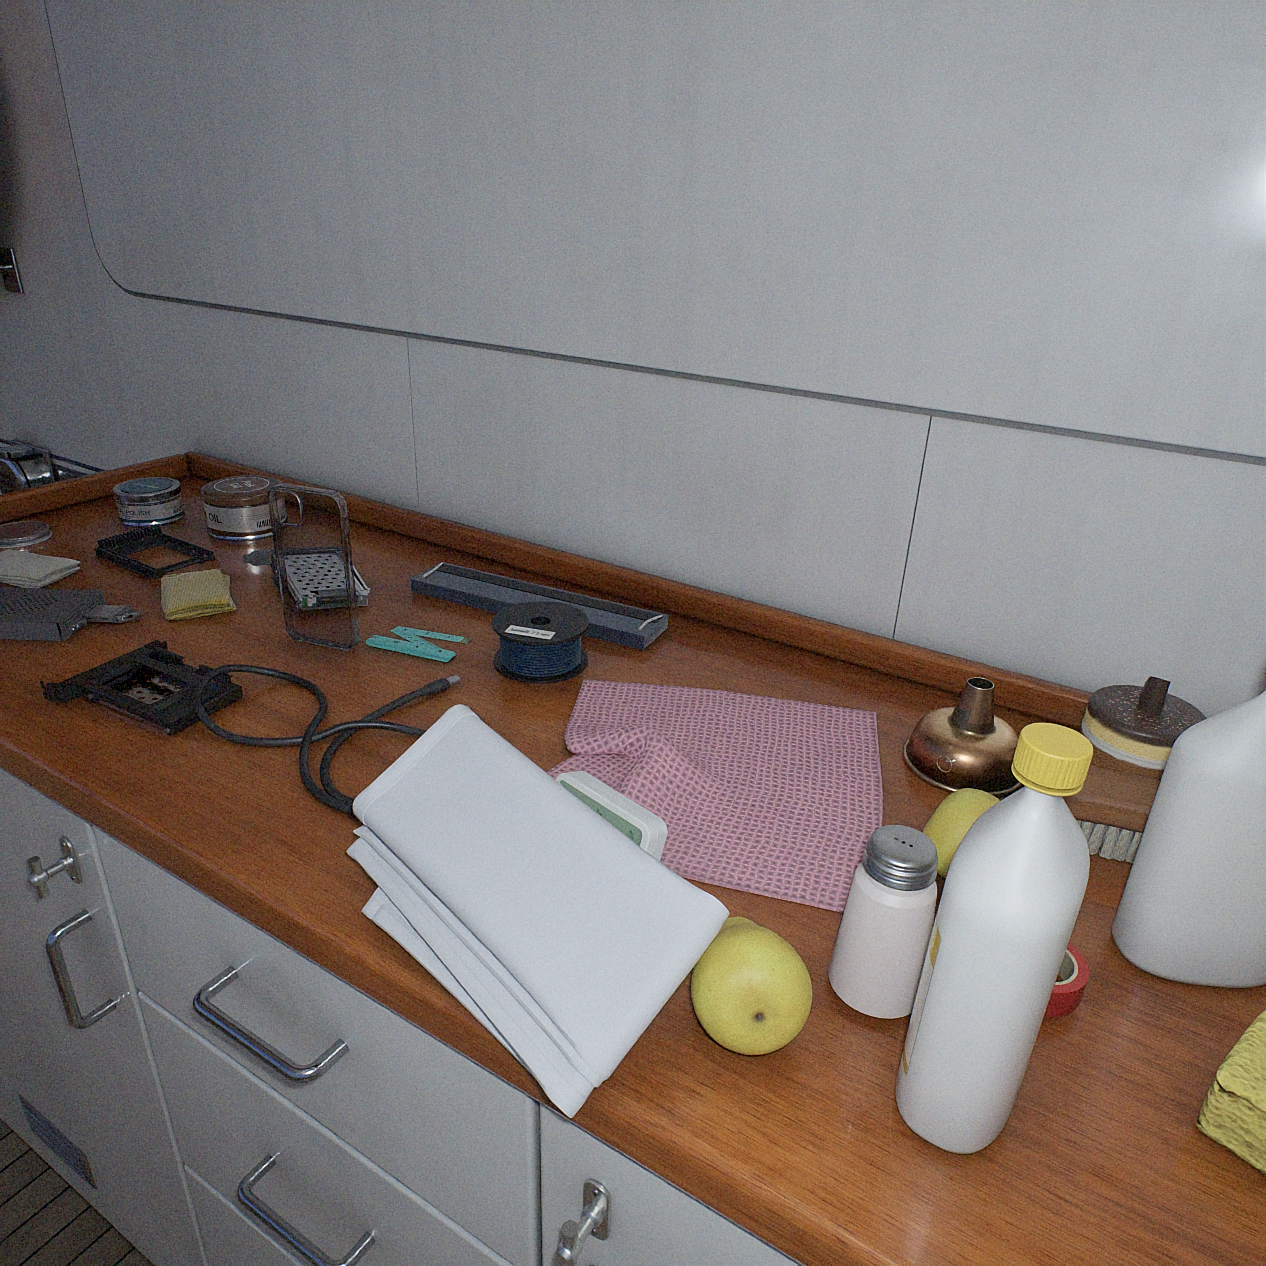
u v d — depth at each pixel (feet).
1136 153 2.251
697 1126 1.576
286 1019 2.286
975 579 2.846
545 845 1.813
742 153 2.753
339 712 2.737
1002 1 2.287
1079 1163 1.537
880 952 1.720
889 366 2.741
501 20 3.017
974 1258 1.395
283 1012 2.281
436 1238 2.265
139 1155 3.350
